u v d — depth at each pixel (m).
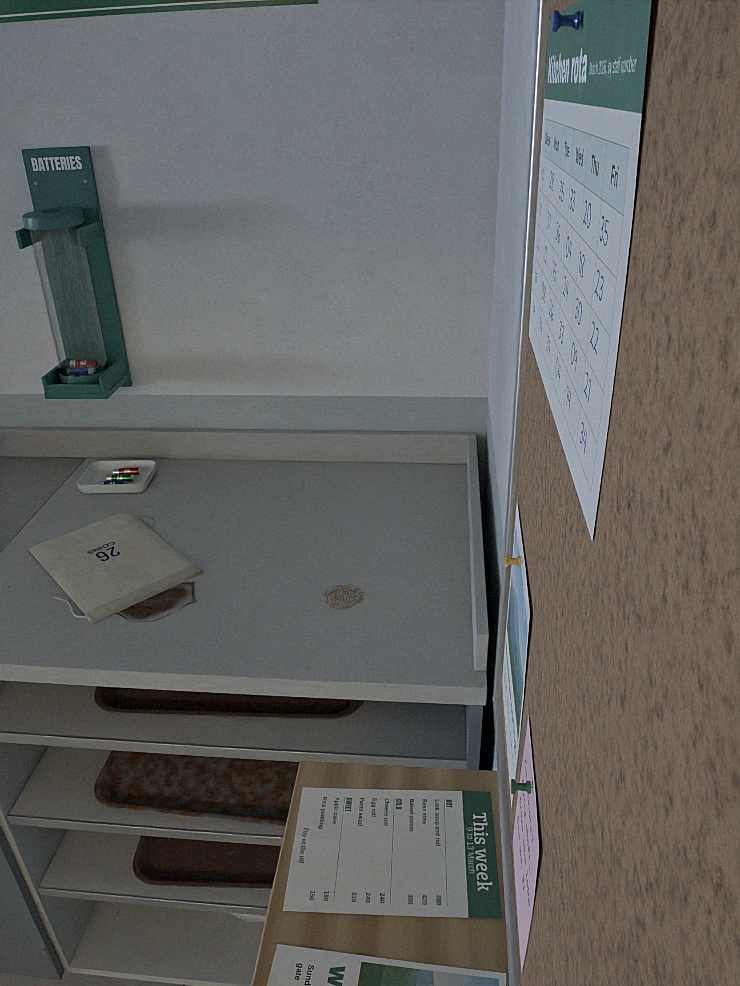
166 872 1.368
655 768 0.221
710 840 0.174
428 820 0.811
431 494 1.369
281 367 1.428
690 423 0.197
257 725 1.151
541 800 0.459
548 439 0.469
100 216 1.311
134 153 1.263
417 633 1.037
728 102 0.171
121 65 1.198
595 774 0.305
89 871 1.375
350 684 0.959
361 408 1.453
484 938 0.697
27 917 1.350
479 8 1.117
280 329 1.392
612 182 0.291
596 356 0.320
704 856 0.177
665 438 0.220
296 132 1.226
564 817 0.375
